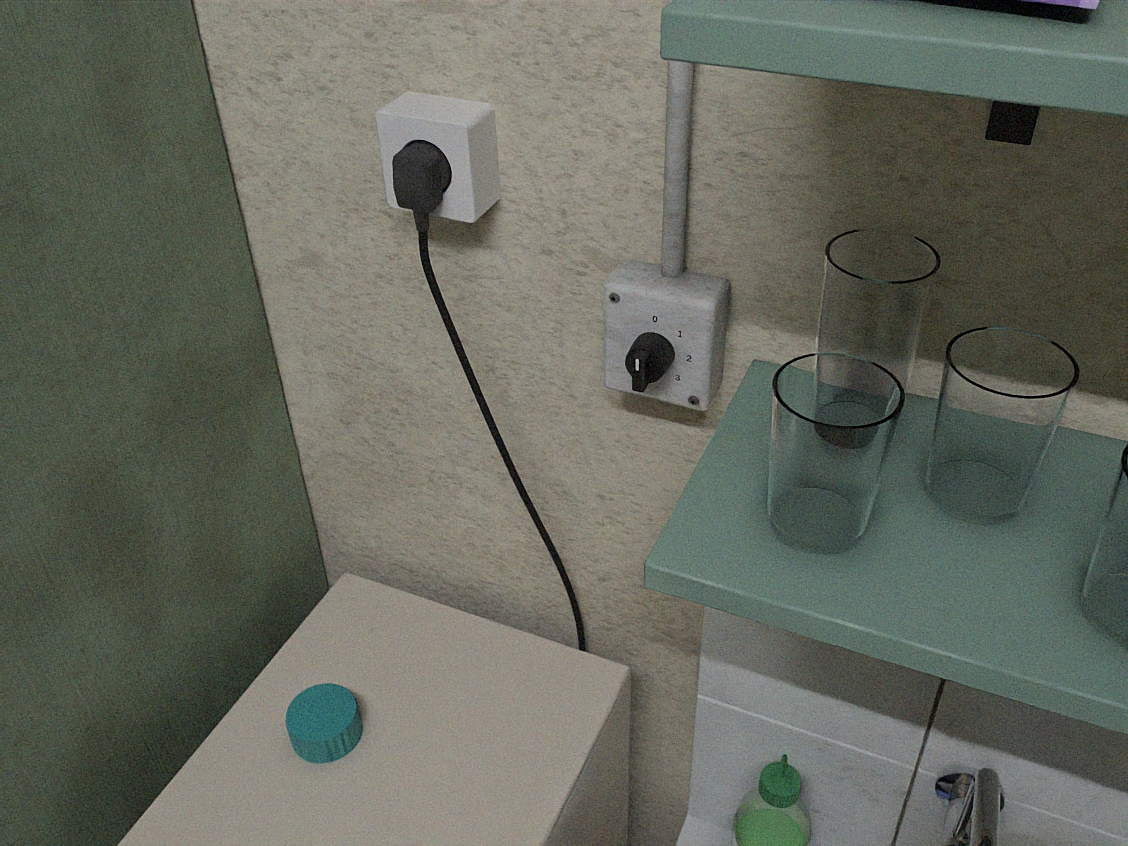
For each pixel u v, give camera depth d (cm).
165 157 77.6
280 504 101.9
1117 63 34.9
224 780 87.4
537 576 98.7
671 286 70.5
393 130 71.3
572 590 95.1
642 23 63.8
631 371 71.7
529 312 80.6
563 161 71.6
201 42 78.6
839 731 92.3
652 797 112.3
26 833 80.8
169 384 83.7
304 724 87.9
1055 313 63.5
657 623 95.5
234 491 94.7
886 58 37.8
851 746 93.1
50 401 73.1
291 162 81.8
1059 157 58.3
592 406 83.5
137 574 85.5
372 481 100.8
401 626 100.0
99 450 78.4
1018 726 83.1
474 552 100.6
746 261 70.2
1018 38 36.5
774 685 92.4
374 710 92.5
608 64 66.2
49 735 80.6
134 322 78.6
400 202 71.8
